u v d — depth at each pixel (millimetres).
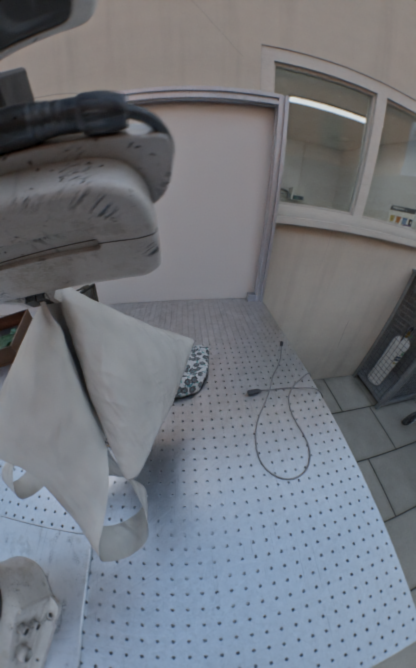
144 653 140
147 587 222
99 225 63
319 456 396
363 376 1530
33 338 141
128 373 179
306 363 1479
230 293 992
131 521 190
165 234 792
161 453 422
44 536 258
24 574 181
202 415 501
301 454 405
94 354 158
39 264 75
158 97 440
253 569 243
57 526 283
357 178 692
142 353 213
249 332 779
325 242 886
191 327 810
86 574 222
